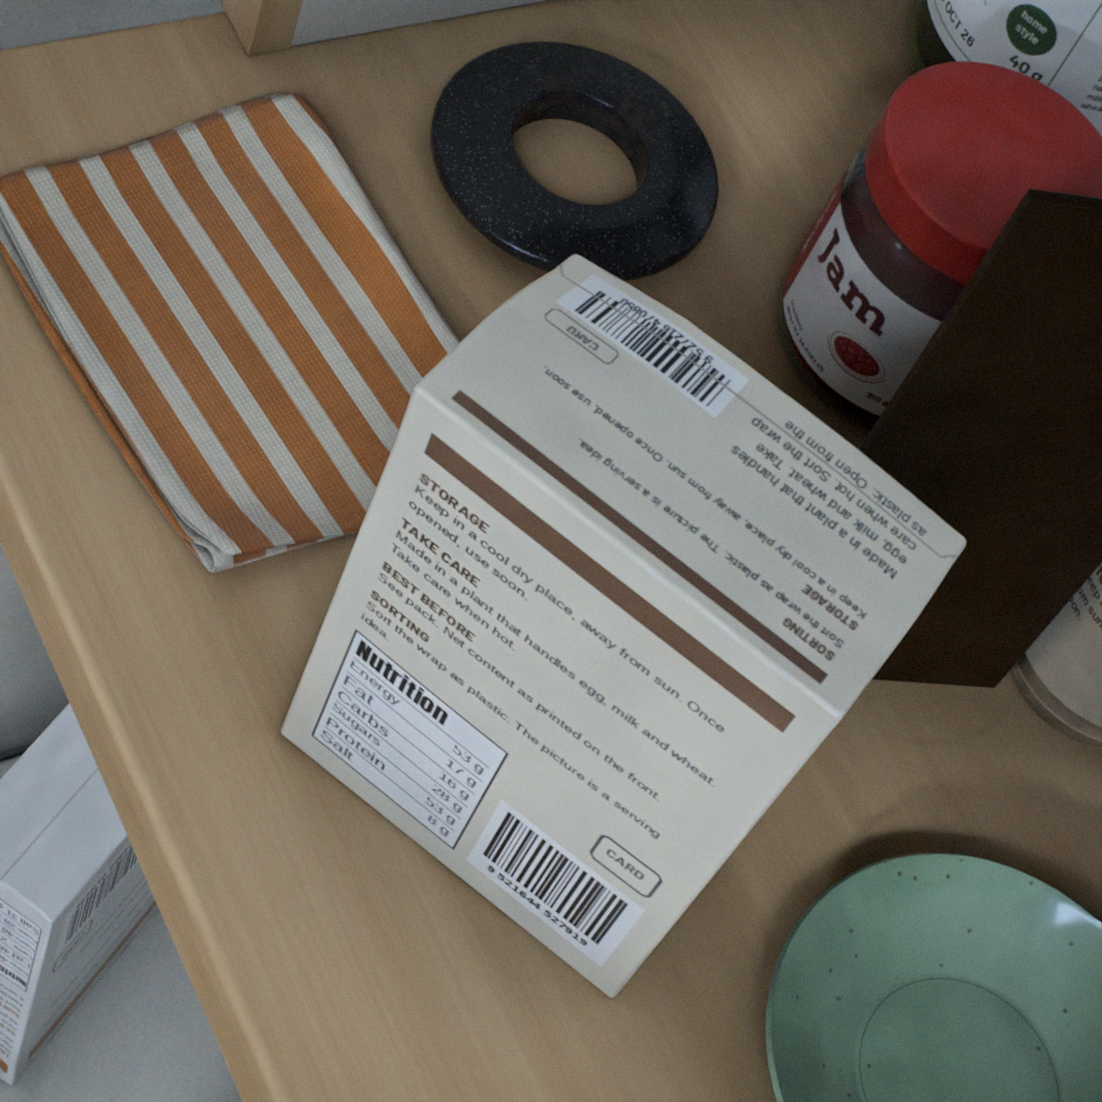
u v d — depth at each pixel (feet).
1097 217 1.448
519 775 1.584
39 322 1.872
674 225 2.065
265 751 1.739
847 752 1.878
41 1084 2.848
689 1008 1.729
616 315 1.451
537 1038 1.685
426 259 2.011
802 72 2.249
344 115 2.066
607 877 1.605
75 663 1.753
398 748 1.656
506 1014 1.688
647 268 2.039
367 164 2.045
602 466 1.387
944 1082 1.732
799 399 2.047
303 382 1.902
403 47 2.125
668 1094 1.691
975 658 1.902
